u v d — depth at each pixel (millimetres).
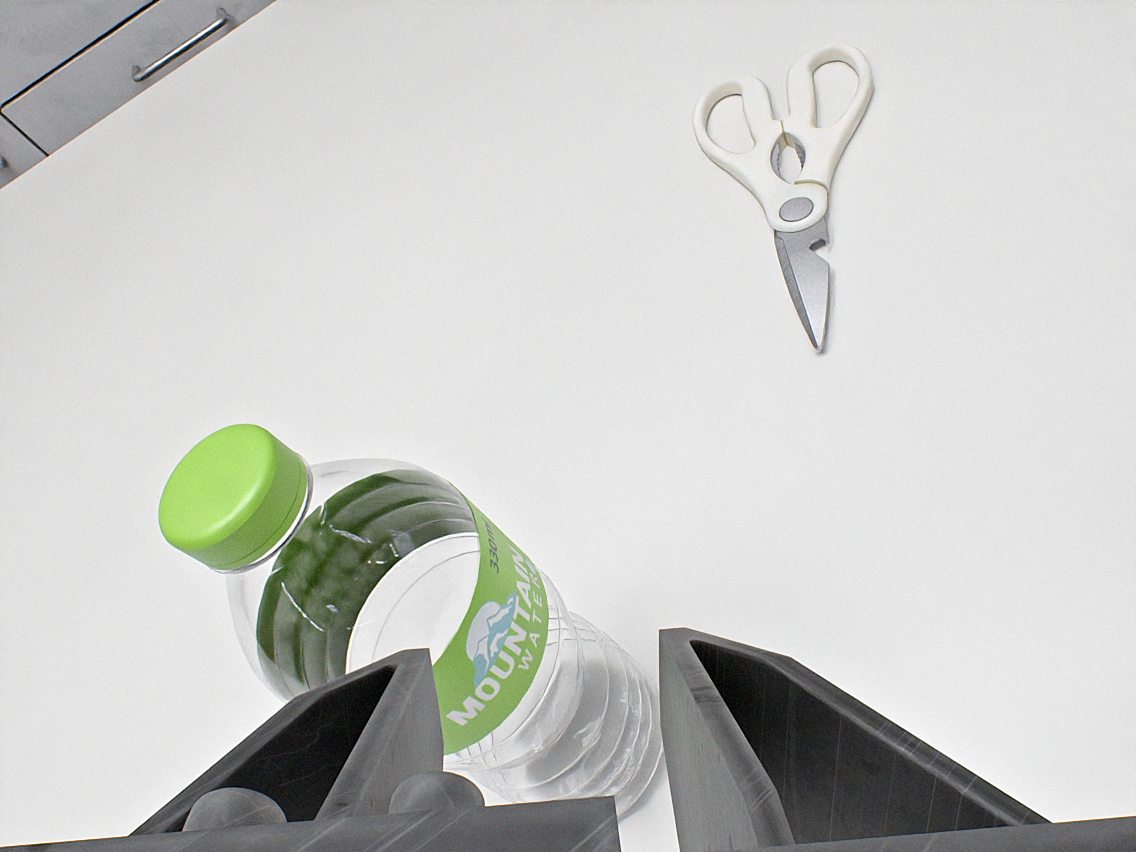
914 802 69
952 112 417
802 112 446
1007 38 429
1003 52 425
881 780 72
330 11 817
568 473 393
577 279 463
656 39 559
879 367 356
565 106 560
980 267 362
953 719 274
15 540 548
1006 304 348
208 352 576
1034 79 407
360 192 609
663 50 549
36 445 602
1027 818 62
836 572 316
